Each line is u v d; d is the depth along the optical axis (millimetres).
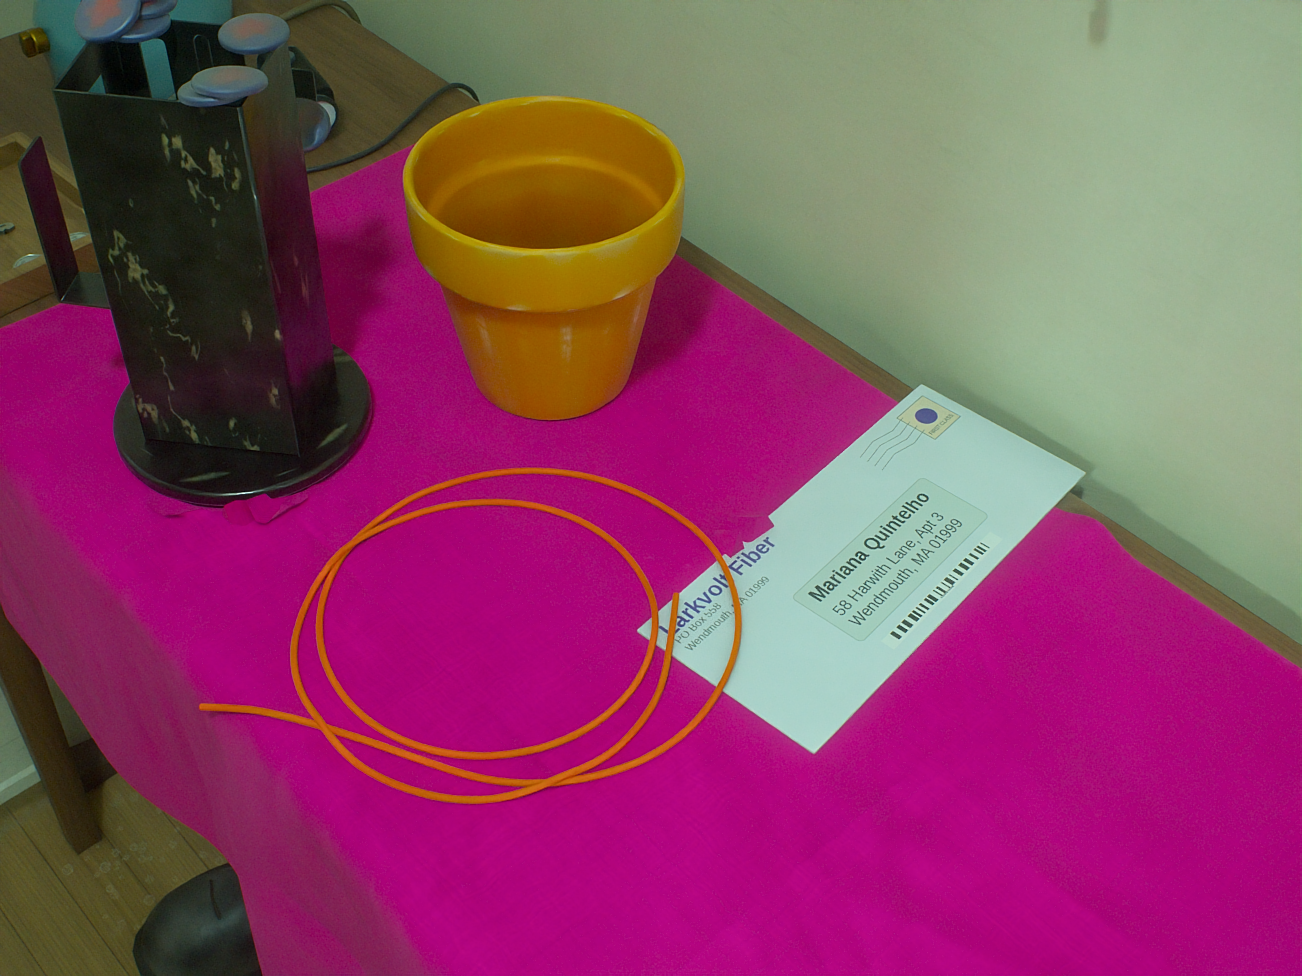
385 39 1197
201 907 1437
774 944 629
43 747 1449
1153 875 658
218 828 873
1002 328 848
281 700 705
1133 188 742
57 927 1508
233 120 671
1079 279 792
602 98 1024
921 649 742
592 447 835
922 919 640
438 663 726
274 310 741
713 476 822
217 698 711
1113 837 671
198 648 725
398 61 1117
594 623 747
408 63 1116
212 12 1039
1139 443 813
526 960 620
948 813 677
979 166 808
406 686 716
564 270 746
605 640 739
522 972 615
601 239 870
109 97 670
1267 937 639
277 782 687
